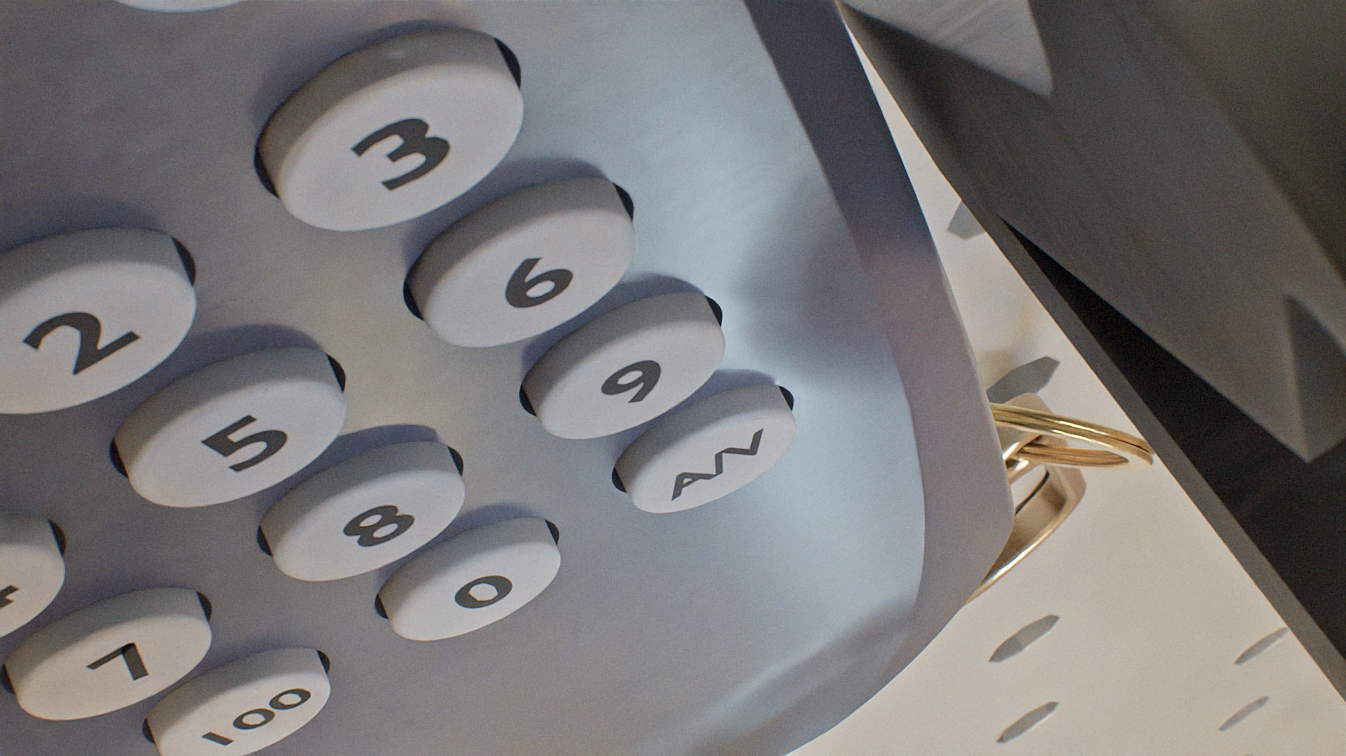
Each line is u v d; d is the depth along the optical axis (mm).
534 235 78
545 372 89
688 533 110
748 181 84
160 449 80
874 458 112
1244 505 85
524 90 73
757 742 144
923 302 103
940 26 82
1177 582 405
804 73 81
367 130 69
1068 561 361
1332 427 56
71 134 66
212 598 95
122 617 91
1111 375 97
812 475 111
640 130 78
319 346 81
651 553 110
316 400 82
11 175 66
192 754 104
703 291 90
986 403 121
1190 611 427
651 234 84
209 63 66
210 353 79
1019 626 376
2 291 69
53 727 99
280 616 99
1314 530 83
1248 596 440
